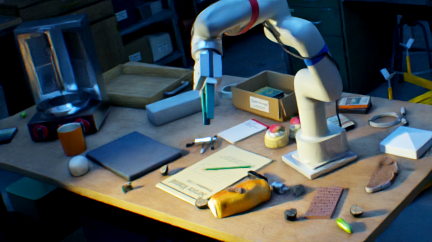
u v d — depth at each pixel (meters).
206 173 2.195
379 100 2.565
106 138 2.551
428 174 2.041
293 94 2.506
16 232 2.965
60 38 2.661
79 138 2.443
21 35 2.593
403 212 3.323
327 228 1.844
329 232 1.826
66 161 2.414
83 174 2.307
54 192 3.111
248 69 5.404
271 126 2.327
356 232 1.811
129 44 5.193
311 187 2.049
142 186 2.181
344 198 1.971
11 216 3.027
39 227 3.119
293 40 1.902
